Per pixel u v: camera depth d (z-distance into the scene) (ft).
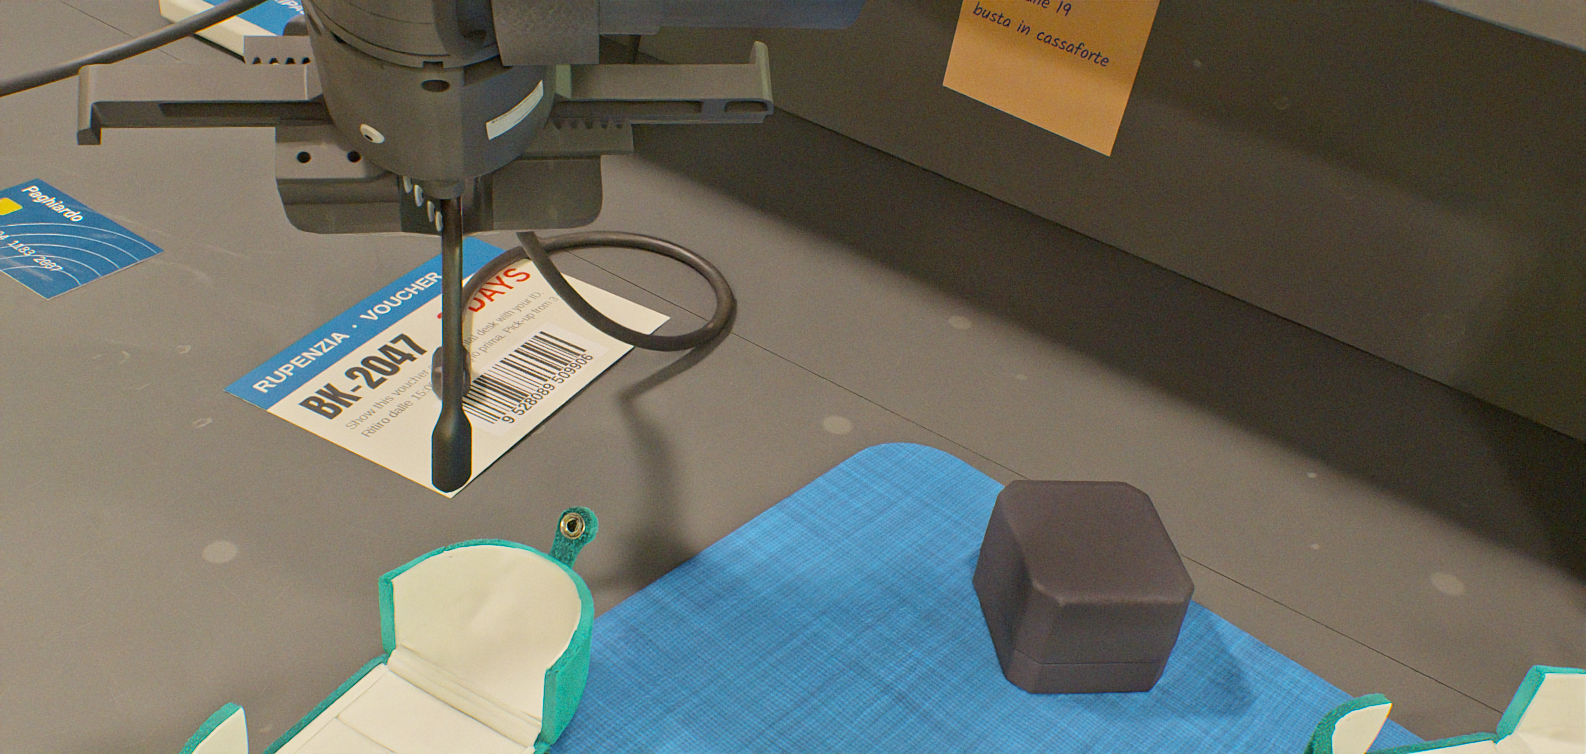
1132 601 1.523
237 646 1.502
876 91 2.584
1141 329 2.252
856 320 2.163
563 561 1.481
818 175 2.523
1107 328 2.241
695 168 2.483
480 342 1.980
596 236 2.224
